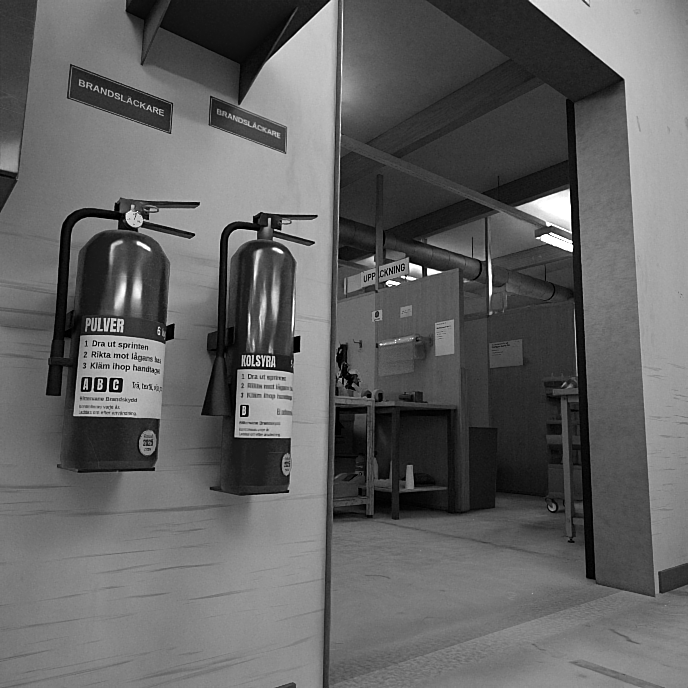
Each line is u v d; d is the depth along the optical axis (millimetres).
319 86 1447
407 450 5028
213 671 1117
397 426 4213
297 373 1313
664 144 2809
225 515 1167
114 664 1007
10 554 927
